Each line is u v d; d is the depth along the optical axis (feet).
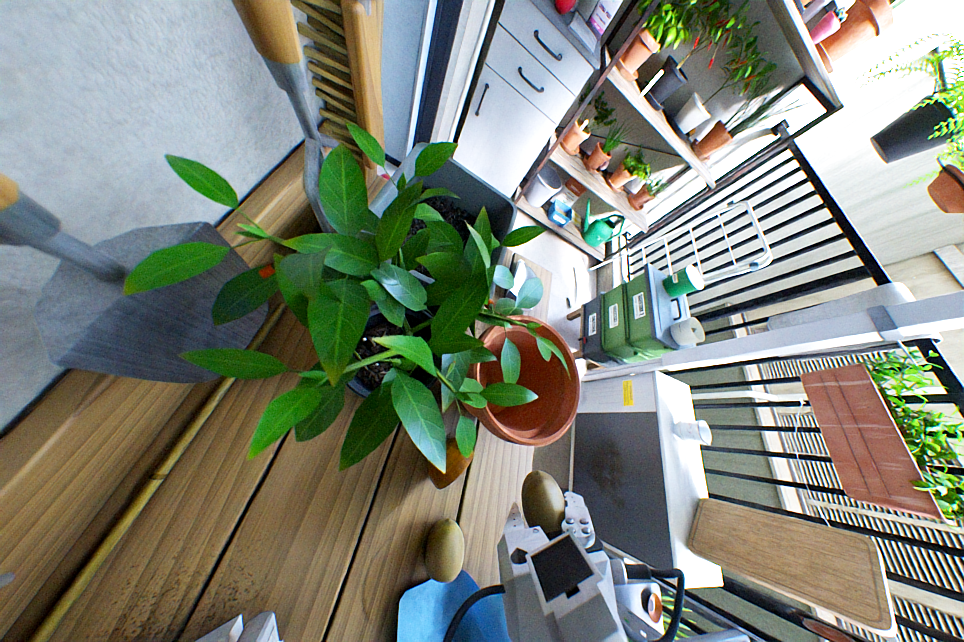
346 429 0.868
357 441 0.397
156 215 0.524
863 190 8.200
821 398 2.559
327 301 0.341
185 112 0.501
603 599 0.323
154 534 0.614
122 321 0.337
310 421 0.398
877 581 1.771
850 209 8.779
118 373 0.307
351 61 0.581
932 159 7.207
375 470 0.871
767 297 3.631
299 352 0.874
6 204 0.197
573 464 4.063
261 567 0.679
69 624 0.529
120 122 0.418
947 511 1.883
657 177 5.507
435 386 1.068
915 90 6.135
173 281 0.285
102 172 0.421
